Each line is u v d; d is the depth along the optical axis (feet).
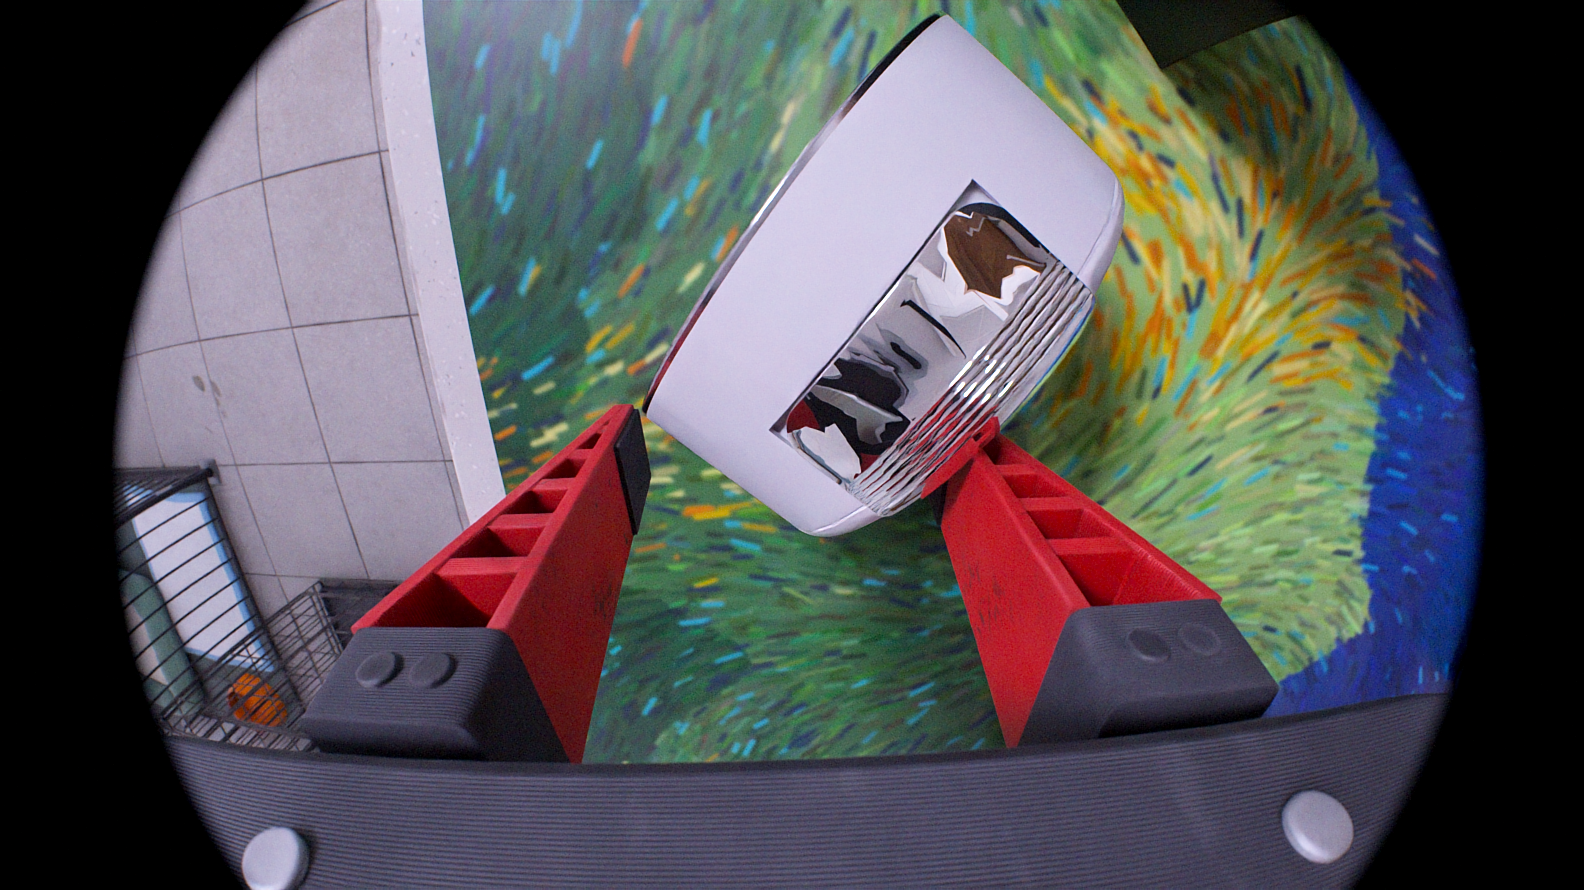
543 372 0.638
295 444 4.041
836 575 0.711
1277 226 0.526
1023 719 0.250
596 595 0.301
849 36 0.498
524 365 0.637
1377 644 0.700
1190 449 0.620
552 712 0.237
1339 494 0.625
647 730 0.831
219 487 4.252
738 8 0.494
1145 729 0.185
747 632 0.752
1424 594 0.667
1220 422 0.606
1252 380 0.586
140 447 4.184
